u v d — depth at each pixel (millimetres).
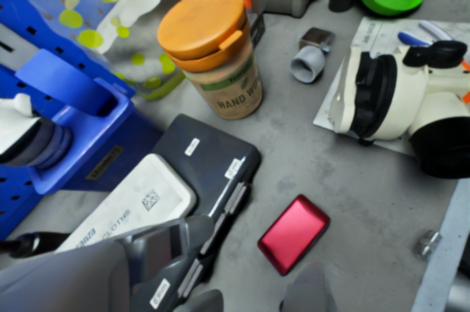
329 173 266
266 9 447
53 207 384
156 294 212
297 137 302
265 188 282
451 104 169
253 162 269
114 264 53
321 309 51
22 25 277
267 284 232
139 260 80
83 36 275
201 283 253
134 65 346
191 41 196
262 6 195
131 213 234
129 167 345
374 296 202
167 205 225
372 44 337
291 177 279
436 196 223
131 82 358
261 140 318
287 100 337
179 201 223
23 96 227
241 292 236
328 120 298
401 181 239
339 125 209
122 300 52
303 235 211
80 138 273
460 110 162
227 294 239
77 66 350
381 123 194
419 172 238
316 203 255
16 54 278
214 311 117
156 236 91
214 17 202
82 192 380
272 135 316
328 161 274
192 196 231
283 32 415
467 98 180
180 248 114
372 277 209
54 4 293
